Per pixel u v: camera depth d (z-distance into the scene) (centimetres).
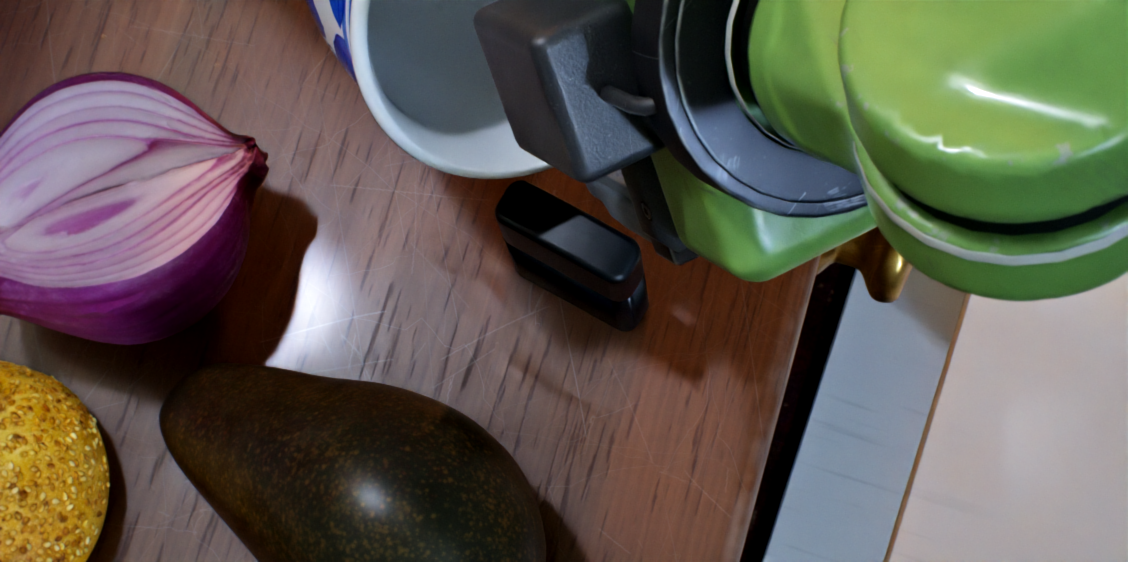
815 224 42.9
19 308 56.1
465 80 54.7
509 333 59.4
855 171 37.3
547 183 60.4
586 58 41.4
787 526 145.9
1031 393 75.0
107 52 62.4
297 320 60.0
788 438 148.7
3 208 56.6
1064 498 74.0
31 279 55.2
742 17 41.2
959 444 74.7
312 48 61.9
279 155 61.2
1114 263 34.5
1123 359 75.0
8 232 56.7
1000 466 74.4
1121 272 34.8
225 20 62.4
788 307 59.1
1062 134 32.2
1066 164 32.1
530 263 57.2
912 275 149.5
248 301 60.2
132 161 56.9
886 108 33.1
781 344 58.9
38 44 62.6
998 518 74.0
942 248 34.6
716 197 42.3
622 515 58.0
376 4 55.5
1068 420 74.7
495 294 59.7
